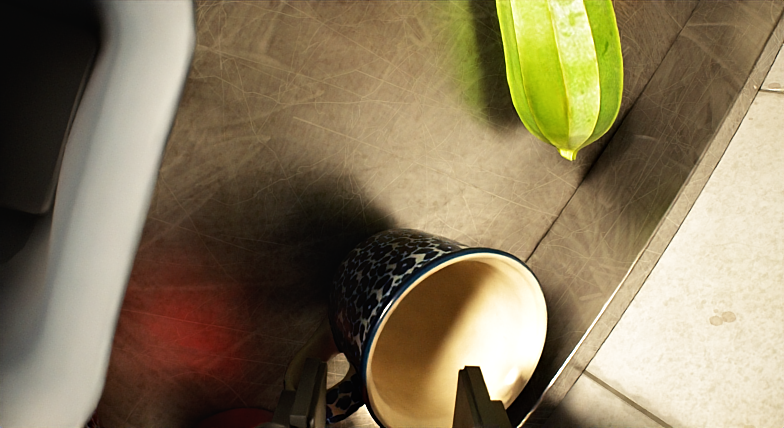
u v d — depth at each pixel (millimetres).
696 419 232
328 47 254
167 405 264
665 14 344
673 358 258
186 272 252
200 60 231
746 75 293
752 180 278
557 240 332
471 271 269
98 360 108
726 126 292
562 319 297
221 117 241
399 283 212
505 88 303
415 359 281
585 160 343
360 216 284
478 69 292
